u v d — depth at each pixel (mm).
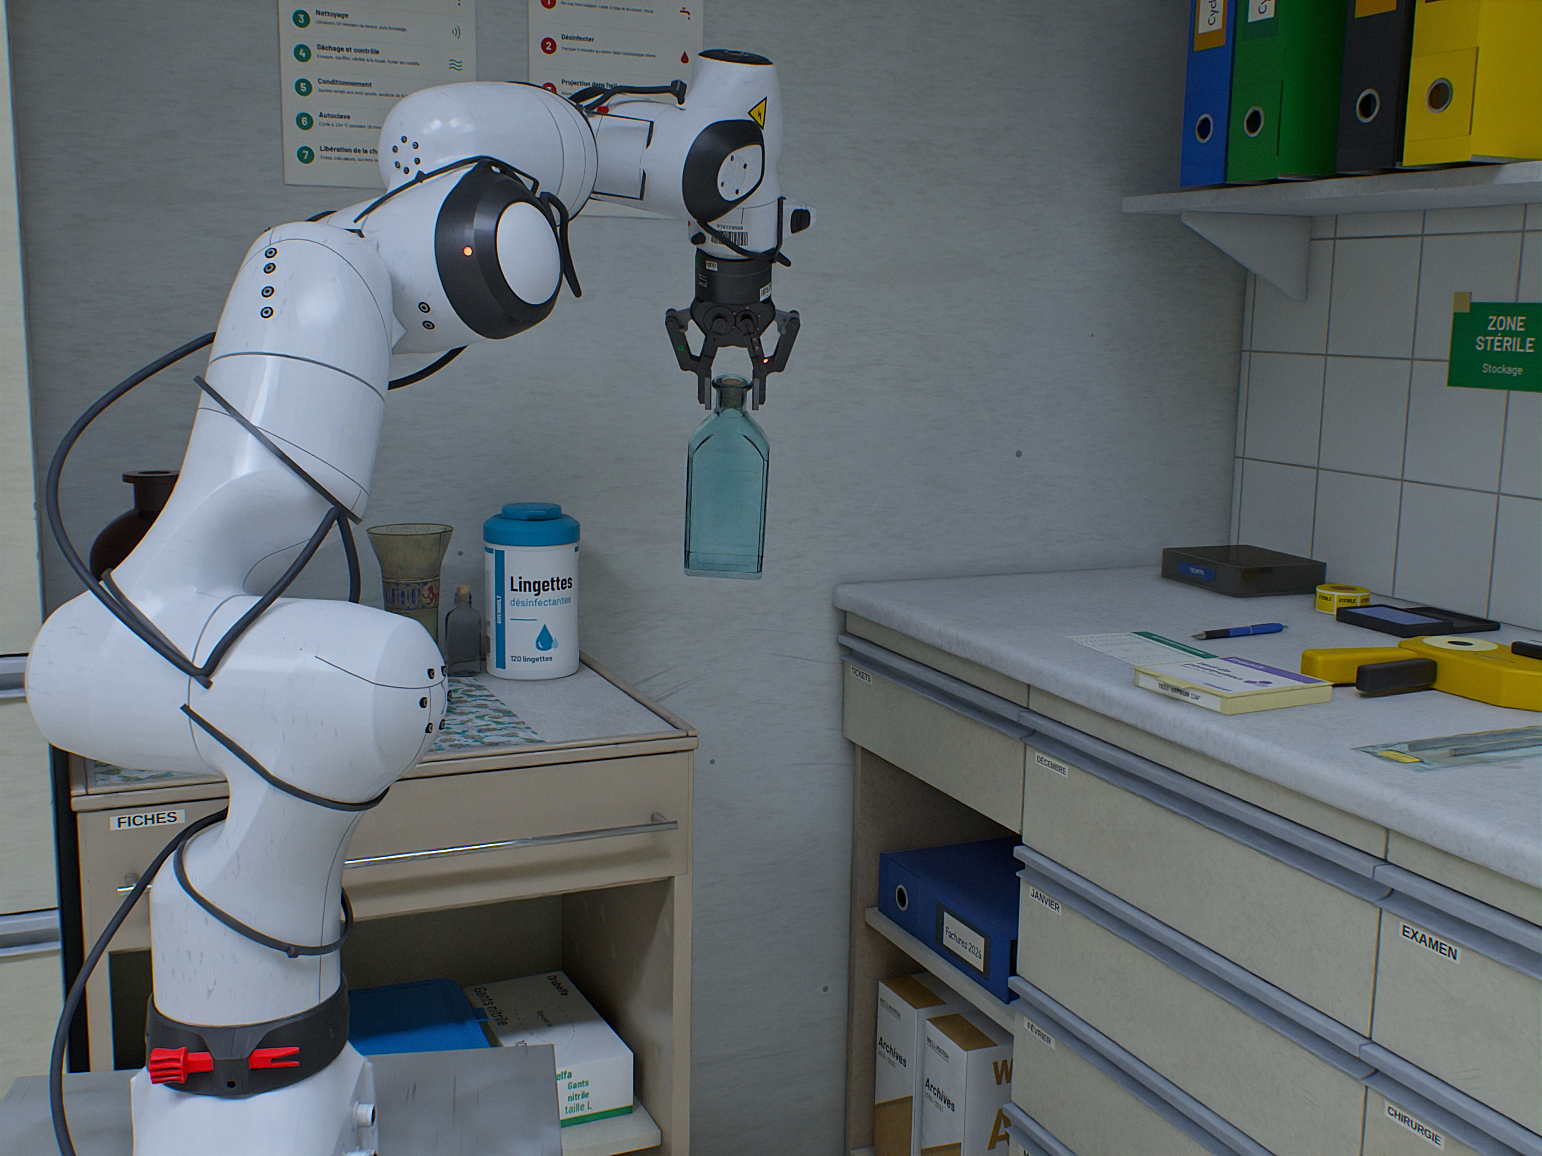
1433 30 1592
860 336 2073
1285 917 1380
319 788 943
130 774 1446
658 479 1993
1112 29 2151
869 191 2046
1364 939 1297
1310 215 2151
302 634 939
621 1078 1729
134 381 1030
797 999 2191
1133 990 1584
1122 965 1598
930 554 2165
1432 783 1264
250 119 1742
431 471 1880
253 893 957
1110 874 1609
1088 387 2224
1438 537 2006
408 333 1114
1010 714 1744
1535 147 1599
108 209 1701
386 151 1159
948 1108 2027
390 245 1088
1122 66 2166
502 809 1547
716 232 1467
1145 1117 1577
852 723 2118
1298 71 1797
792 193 2005
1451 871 1213
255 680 930
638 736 1588
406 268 1083
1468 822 1178
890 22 2022
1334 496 2164
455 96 1152
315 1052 988
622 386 1956
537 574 1803
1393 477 2068
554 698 1748
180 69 1708
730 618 2062
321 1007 999
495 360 1889
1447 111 1582
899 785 2176
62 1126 918
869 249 2059
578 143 1233
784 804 2136
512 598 1808
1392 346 2058
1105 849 1614
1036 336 2178
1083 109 2152
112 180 1698
